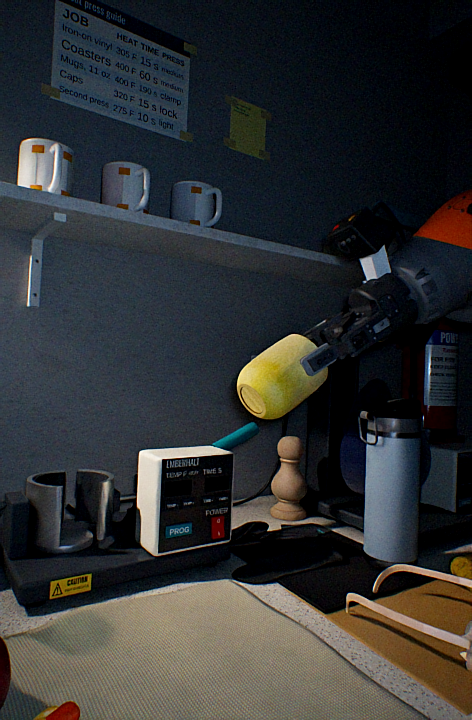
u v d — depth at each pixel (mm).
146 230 819
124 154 965
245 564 745
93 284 931
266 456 1162
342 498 1022
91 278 929
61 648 505
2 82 842
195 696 441
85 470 761
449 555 816
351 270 1075
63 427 900
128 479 970
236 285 1114
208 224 896
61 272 898
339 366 1102
